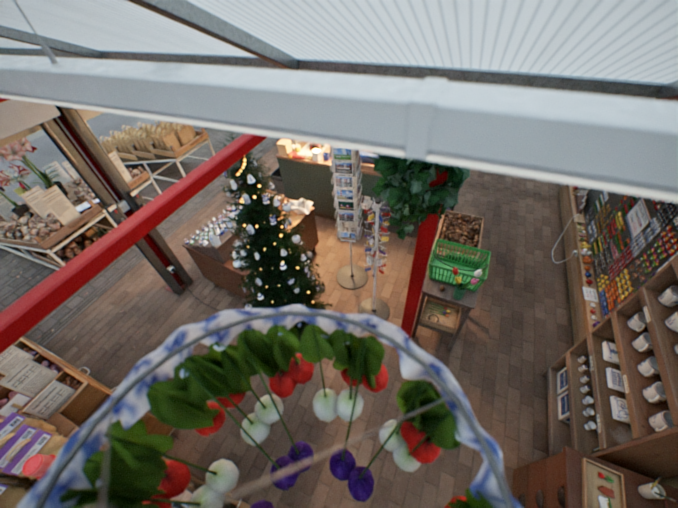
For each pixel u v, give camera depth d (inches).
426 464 87.45
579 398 80.15
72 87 17.60
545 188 176.51
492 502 13.11
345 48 33.23
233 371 20.34
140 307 132.65
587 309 99.96
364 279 135.90
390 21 23.82
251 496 84.43
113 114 302.81
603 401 68.74
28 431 49.58
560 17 18.95
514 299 124.83
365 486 24.10
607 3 16.45
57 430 57.39
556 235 149.22
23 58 20.45
